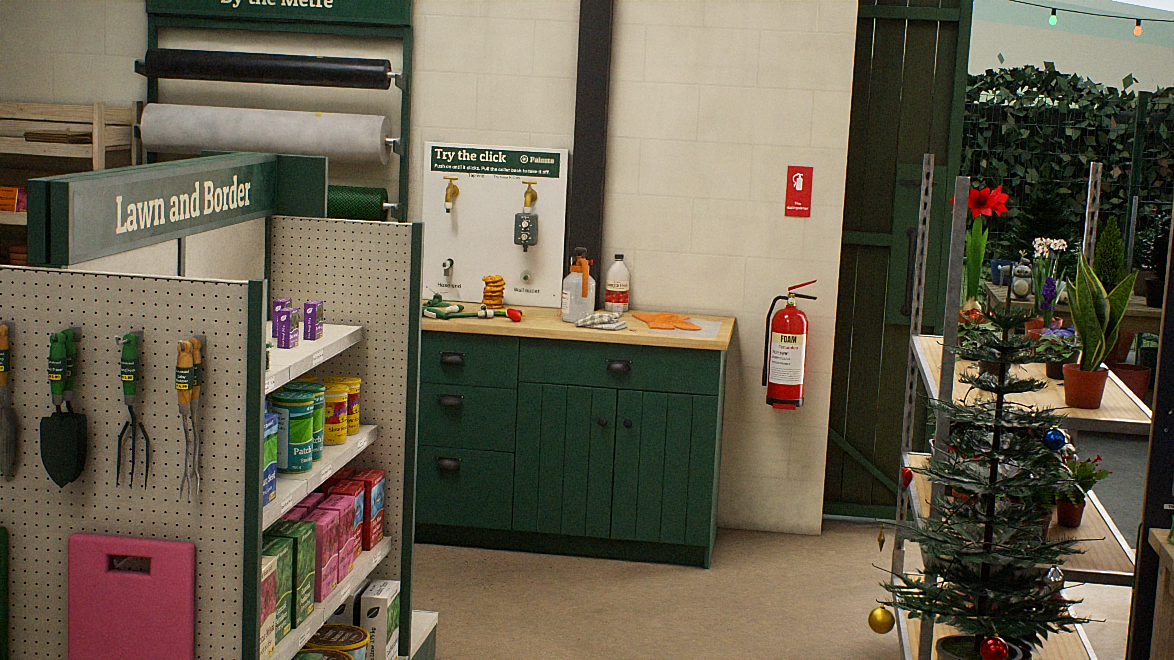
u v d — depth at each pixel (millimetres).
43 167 7116
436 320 6340
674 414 6267
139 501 3434
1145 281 9070
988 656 3622
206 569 3436
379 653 4643
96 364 3404
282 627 3916
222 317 3355
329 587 4258
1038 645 4613
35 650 3512
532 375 6318
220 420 3387
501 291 6725
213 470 3404
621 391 6282
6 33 7054
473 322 6335
